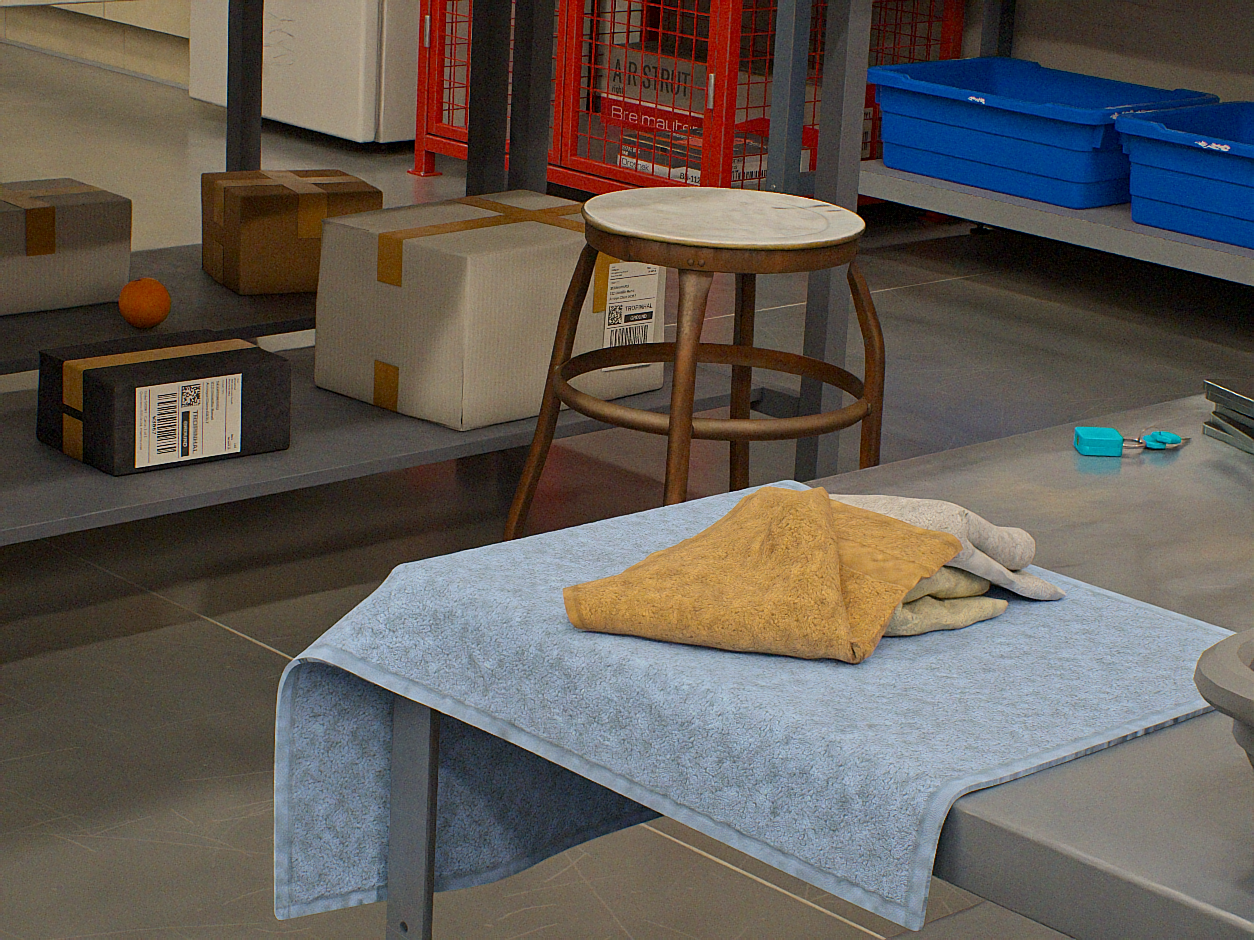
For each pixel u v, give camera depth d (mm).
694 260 3418
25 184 4513
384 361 3941
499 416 3908
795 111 5884
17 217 4328
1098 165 5635
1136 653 1859
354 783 2007
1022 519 2148
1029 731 1715
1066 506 2187
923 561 1850
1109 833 1584
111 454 3576
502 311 3863
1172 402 2511
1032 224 5645
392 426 3875
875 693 1763
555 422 3709
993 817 1599
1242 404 2354
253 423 3693
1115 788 1647
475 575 1937
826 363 3741
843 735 1688
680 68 6677
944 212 5806
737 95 6560
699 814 1749
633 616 1820
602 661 1812
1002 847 1595
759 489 1974
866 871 1652
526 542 2010
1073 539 2106
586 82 7300
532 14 4423
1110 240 5512
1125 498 2216
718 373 4248
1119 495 2223
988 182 5792
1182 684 1808
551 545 2008
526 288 3887
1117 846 1567
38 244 4358
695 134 6417
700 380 4203
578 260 3632
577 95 6319
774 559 1831
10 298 4352
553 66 7212
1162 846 1570
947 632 1879
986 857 1605
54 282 4393
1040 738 1705
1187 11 6006
